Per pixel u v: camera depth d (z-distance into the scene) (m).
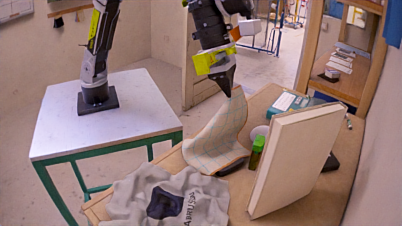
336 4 13.078
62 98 0.752
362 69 1.089
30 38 1.907
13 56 1.809
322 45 1.847
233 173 0.494
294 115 0.310
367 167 0.398
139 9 2.929
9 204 1.066
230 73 0.439
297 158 0.334
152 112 0.705
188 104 2.176
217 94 2.520
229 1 0.361
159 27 3.104
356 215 0.301
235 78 2.908
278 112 0.652
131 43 3.069
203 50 0.423
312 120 0.298
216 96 2.480
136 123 0.652
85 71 0.651
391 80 0.439
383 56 0.623
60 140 0.559
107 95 0.725
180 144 0.573
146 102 0.754
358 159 0.529
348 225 0.315
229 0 0.360
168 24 2.972
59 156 0.530
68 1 2.096
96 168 1.503
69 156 0.543
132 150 1.700
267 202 0.373
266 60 3.600
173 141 0.680
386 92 0.471
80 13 2.249
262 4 7.402
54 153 0.516
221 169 0.480
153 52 3.388
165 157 0.532
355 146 0.577
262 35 5.147
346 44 1.621
